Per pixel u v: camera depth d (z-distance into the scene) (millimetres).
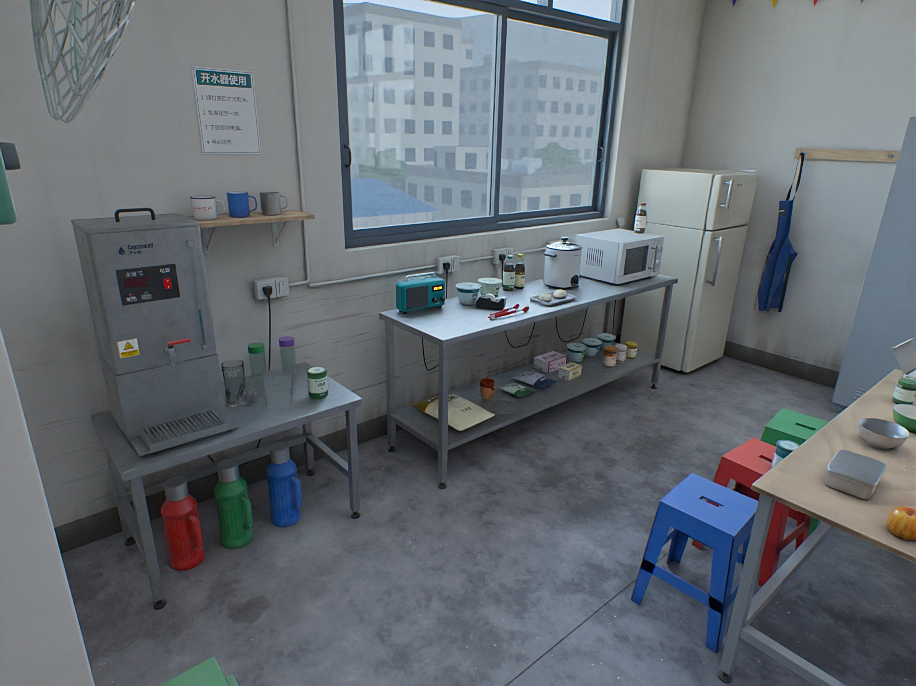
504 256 3489
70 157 2021
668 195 4048
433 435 2873
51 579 619
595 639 2019
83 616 2065
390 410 3067
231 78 2286
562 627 2064
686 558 2419
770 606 2184
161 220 1992
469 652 1956
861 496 1581
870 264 3423
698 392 4003
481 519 2628
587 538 2522
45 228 2030
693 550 2467
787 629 2084
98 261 1822
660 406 3779
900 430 1864
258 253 2553
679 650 1986
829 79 3767
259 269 2576
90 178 2076
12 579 595
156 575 2060
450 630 2040
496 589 2228
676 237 4067
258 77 2353
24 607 610
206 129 2277
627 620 2102
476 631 2039
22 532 589
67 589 633
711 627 1977
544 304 3095
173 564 2280
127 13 637
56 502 2297
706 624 2095
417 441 3276
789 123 3993
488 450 3201
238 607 2116
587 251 3643
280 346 2748
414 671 1883
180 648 1947
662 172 4046
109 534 2466
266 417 2243
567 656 1951
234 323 2569
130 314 1924
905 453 1827
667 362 4330
